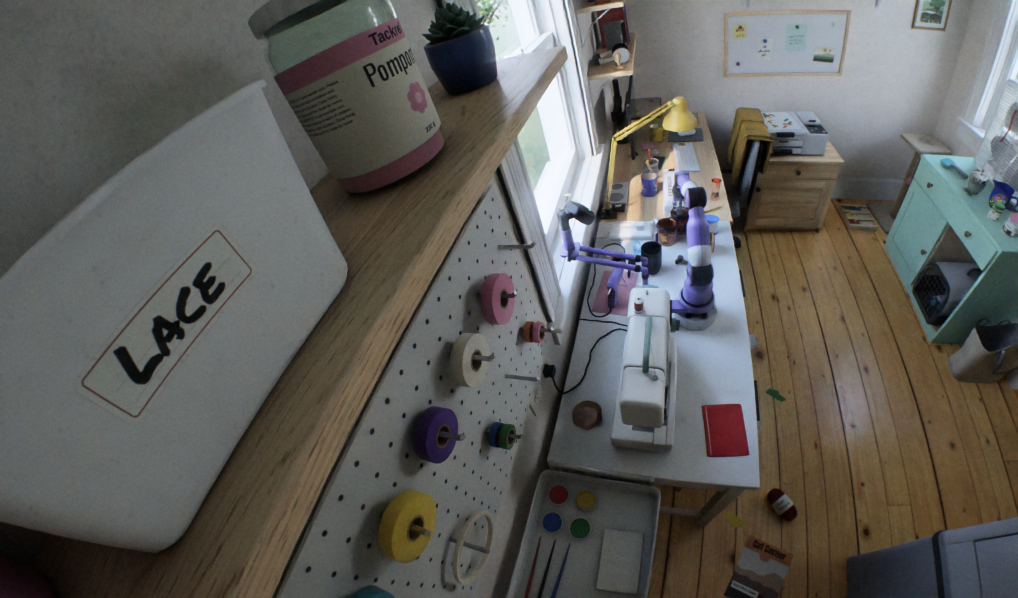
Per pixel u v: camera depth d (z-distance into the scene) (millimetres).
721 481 838
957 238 1312
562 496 908
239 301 131
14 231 121
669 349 1022
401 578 427
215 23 221
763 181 2067
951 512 943
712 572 1198
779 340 1795
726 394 993
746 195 1838
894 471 1163
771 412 1561
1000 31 957
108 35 151
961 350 1239
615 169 2020
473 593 666
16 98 110
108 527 79
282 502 114
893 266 1824
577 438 1042
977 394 1172
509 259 750
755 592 1086
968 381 1227
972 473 987
